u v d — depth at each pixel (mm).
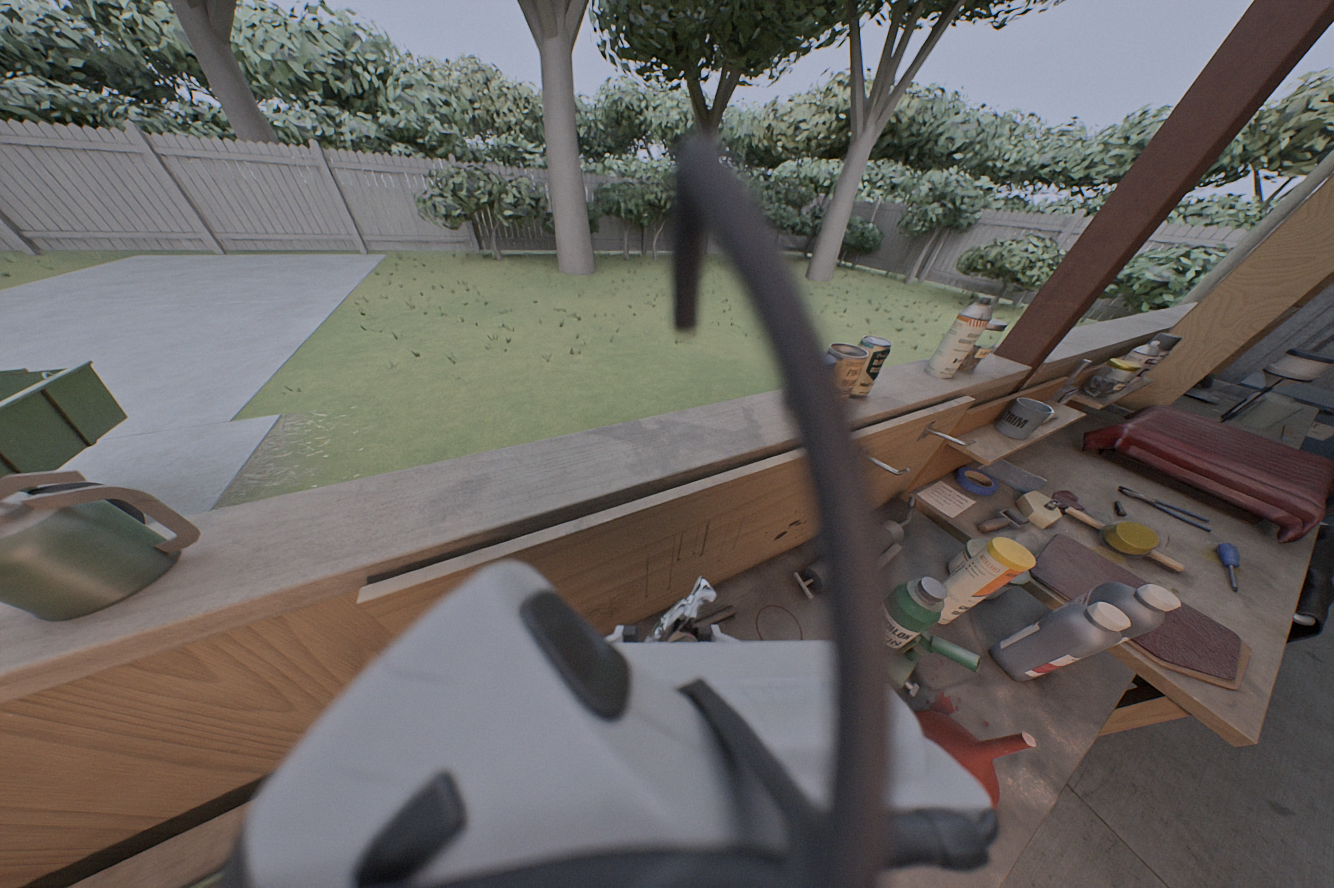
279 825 57
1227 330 1268
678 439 544
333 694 437
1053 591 787
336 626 371
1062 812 1090
